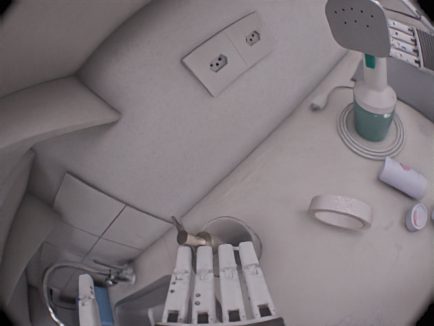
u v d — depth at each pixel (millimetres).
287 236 248
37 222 173
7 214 87
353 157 237
